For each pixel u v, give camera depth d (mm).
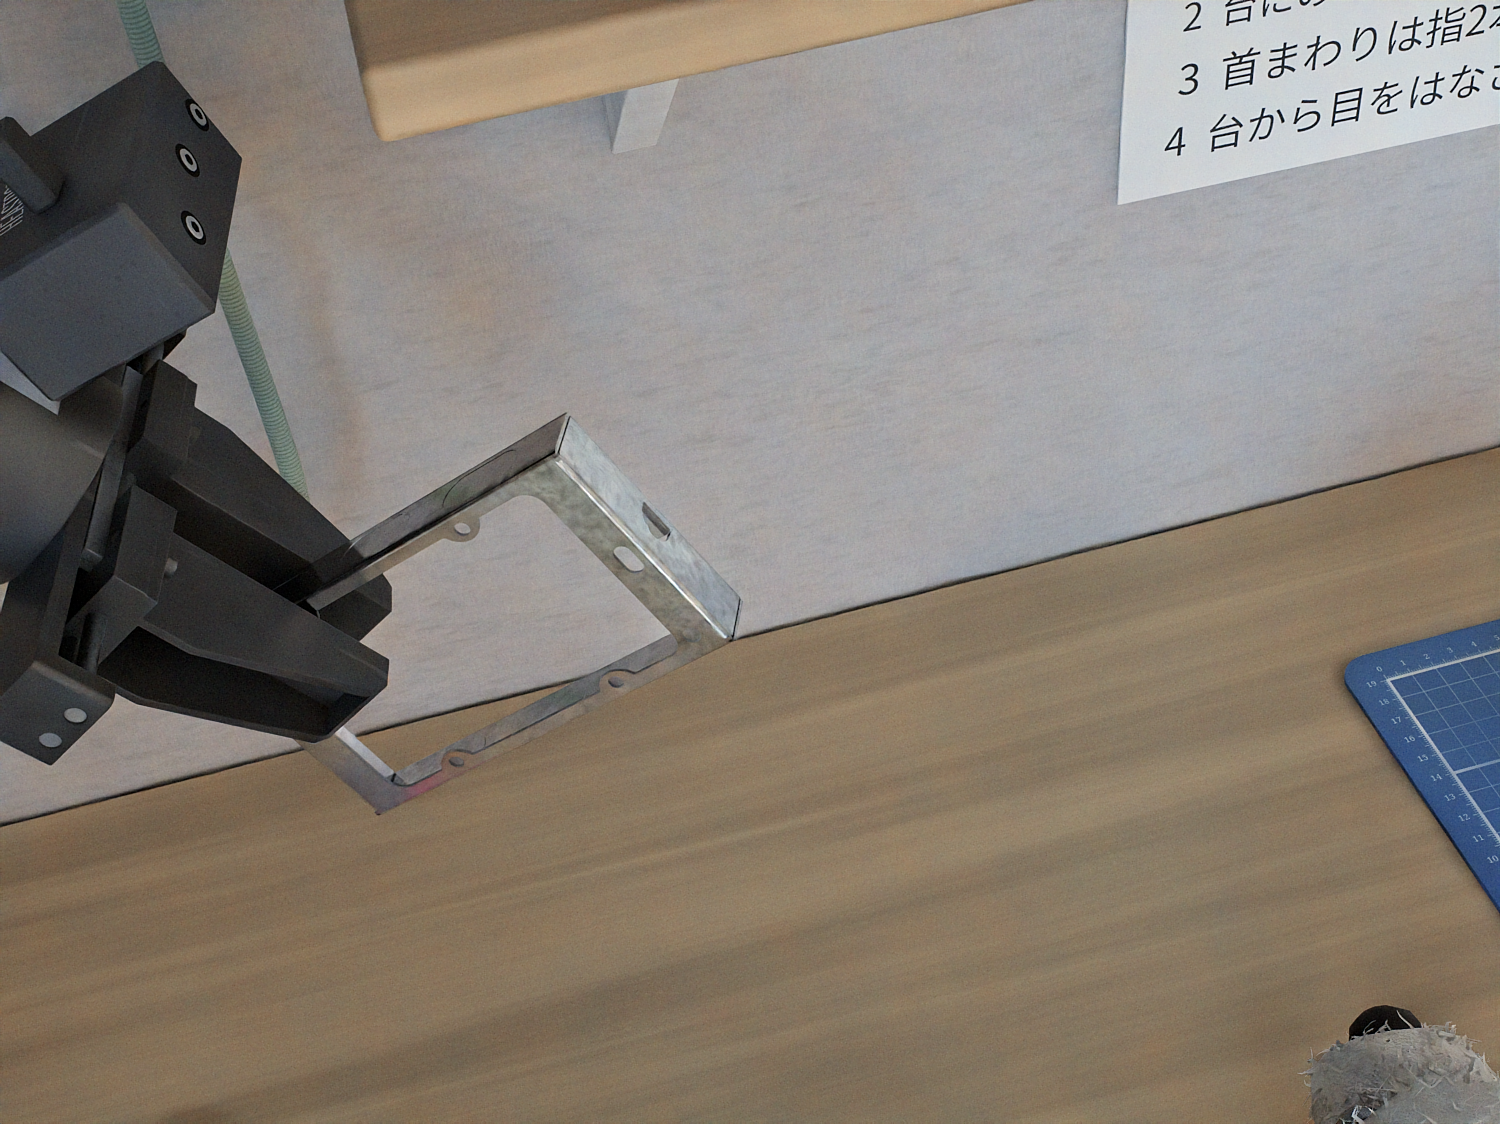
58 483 462
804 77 666
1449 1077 501
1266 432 825
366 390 702
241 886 749
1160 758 749
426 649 786
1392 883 696
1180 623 801
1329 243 769
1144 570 825
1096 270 749
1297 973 673
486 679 805
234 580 498
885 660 802
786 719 784
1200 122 714
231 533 518
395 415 712
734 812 751
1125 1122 638
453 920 727
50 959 732
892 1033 672
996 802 742
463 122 425
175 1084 686
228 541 519
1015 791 745
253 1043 696
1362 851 708
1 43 592
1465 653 770
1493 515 828
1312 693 766
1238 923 691
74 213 415
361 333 686
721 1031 679
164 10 597
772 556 801
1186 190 735
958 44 672
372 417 710
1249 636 791
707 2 422
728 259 705
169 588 478
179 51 607
